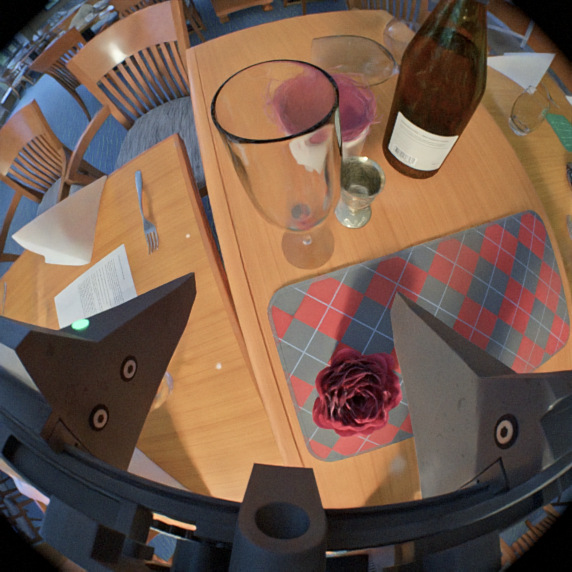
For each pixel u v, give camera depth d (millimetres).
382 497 244
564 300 234
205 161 349
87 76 593
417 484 240
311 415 273
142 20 503
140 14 478
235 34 392
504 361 244
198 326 428
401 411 258
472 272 267
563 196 352
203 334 425
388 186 299
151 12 480
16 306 524
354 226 295
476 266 267
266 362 295
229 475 383
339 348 279
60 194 657
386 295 280
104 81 657
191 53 404
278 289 301
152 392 83
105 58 581
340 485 256
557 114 370
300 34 366
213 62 380
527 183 269
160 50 1667
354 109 232
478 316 259
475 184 282
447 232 281
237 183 328
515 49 1184
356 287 286
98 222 497
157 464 403
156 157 497
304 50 355
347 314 283
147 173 493
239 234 317
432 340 76
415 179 296
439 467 60
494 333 252
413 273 279
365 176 248
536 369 234
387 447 256
